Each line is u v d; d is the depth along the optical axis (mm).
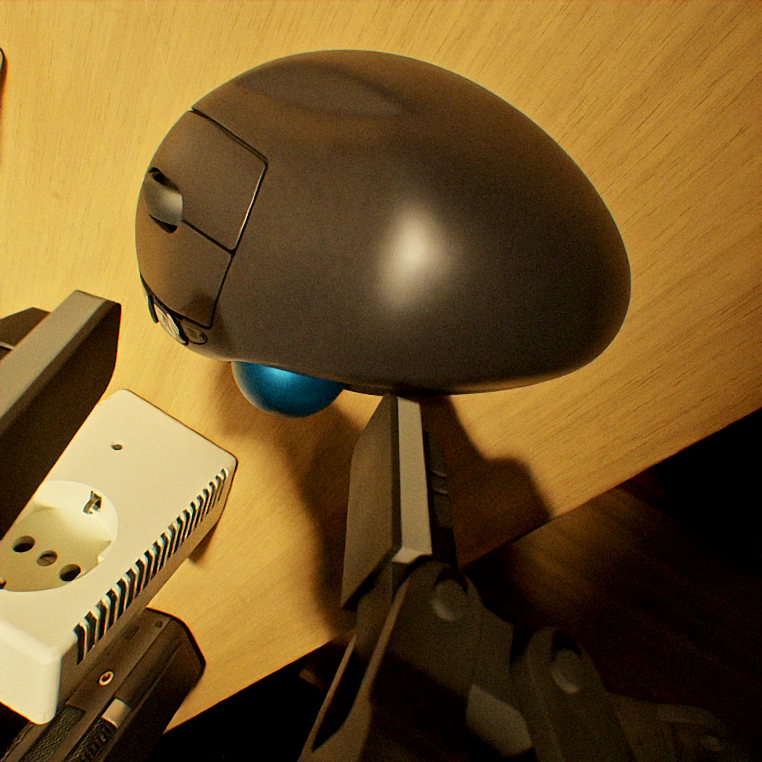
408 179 95
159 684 294
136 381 210
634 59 102
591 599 320
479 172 98
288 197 107
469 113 103
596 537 292
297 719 2459
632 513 274
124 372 210
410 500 80
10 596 143
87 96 148
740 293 117
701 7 95
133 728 278
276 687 2345
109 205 166
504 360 110
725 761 342
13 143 166
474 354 107
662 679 336
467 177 97
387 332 103
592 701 66
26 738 264
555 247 102
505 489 173
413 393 149
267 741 2676
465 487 178
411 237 96
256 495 223
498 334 105
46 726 268
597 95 107
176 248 126
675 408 137
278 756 2665
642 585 299
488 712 68
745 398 129
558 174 106
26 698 152
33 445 70
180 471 195
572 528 294
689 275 119
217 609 296
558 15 102
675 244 116
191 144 122
